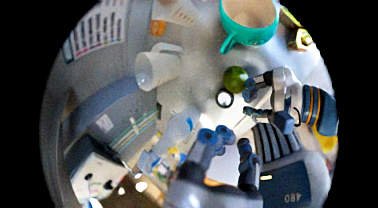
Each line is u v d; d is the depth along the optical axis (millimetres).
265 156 240
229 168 1082
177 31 156
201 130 83
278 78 53
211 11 73
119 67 234
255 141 371
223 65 178
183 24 114
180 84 304
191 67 234
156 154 207
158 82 204
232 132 88
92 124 156
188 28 138
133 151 572
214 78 220
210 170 1195
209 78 228
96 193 163
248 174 69
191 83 276
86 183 104
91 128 157
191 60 216
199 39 155
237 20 63
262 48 83
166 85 346
